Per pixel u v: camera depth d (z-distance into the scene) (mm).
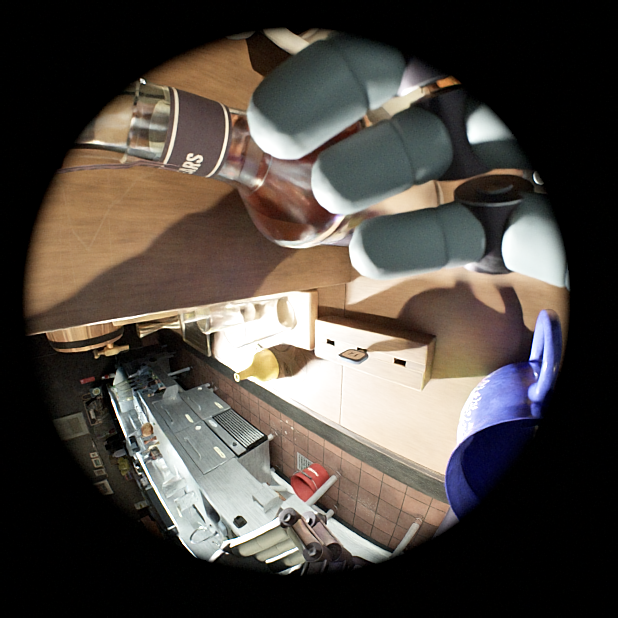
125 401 2826
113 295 119
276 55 169
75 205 100
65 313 103
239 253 173
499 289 189
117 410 2875
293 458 1922
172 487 1517
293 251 213
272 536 142
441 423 237
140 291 129
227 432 1892
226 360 553
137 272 127
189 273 149
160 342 4240
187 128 72
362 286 283
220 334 555
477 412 137
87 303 110
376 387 288
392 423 279
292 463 1943
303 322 335
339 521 1604
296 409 1793
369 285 277
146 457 2163
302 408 390
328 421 353
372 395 294
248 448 1724
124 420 2693
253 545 141
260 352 422
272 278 199
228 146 85
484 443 179
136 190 120
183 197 139
